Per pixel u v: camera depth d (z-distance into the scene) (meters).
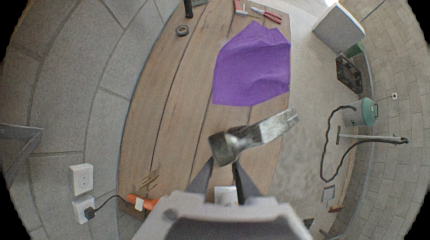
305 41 1.456
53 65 0.115
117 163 0.441
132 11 0.292
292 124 0.138
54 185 0.127
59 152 0.162
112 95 0.358
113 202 0.399
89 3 0.131
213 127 0.458
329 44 1.418
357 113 1.036
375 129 0.986
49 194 0.101
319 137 1.298
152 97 0.463
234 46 0.485
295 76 1.374
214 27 0.508
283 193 1.213
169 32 0.500
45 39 0.068
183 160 0.441
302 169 1.249
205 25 0.509
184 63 0.483
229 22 0.515
